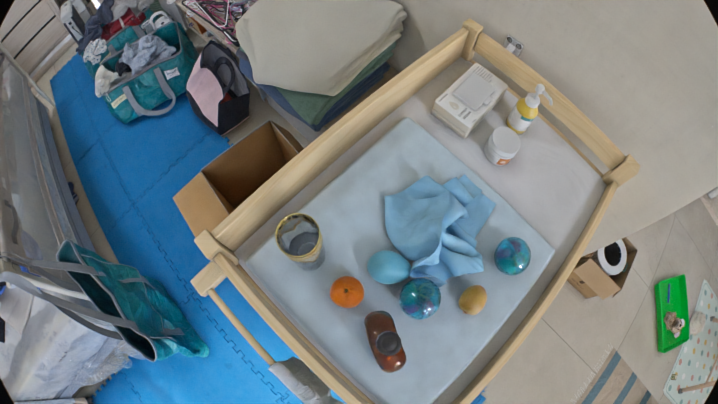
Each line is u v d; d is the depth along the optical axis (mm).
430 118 809
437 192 660
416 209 674
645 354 1311
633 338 1351
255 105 1787
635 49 524
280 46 1108
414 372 594
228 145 1693
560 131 893
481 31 787
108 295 970
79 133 1744
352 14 1054
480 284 651
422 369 596
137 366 1301
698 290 1411
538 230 717
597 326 1389
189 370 1316
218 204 1160
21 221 853
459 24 905
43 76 1993
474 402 1287
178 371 1310
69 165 1676
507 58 770
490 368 591
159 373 1299
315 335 618
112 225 1539
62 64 2018
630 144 702
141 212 1566
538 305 639
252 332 1390
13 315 706
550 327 1402
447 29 956
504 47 844
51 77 1975
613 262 1282
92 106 1816
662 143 606
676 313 1372
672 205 671
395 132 762
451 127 791
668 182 649
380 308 636
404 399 576
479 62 962
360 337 617
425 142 755
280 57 1104
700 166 527
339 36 1061
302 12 1123
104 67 1525
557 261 693
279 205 715
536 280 658
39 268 691
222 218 1145
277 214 726
